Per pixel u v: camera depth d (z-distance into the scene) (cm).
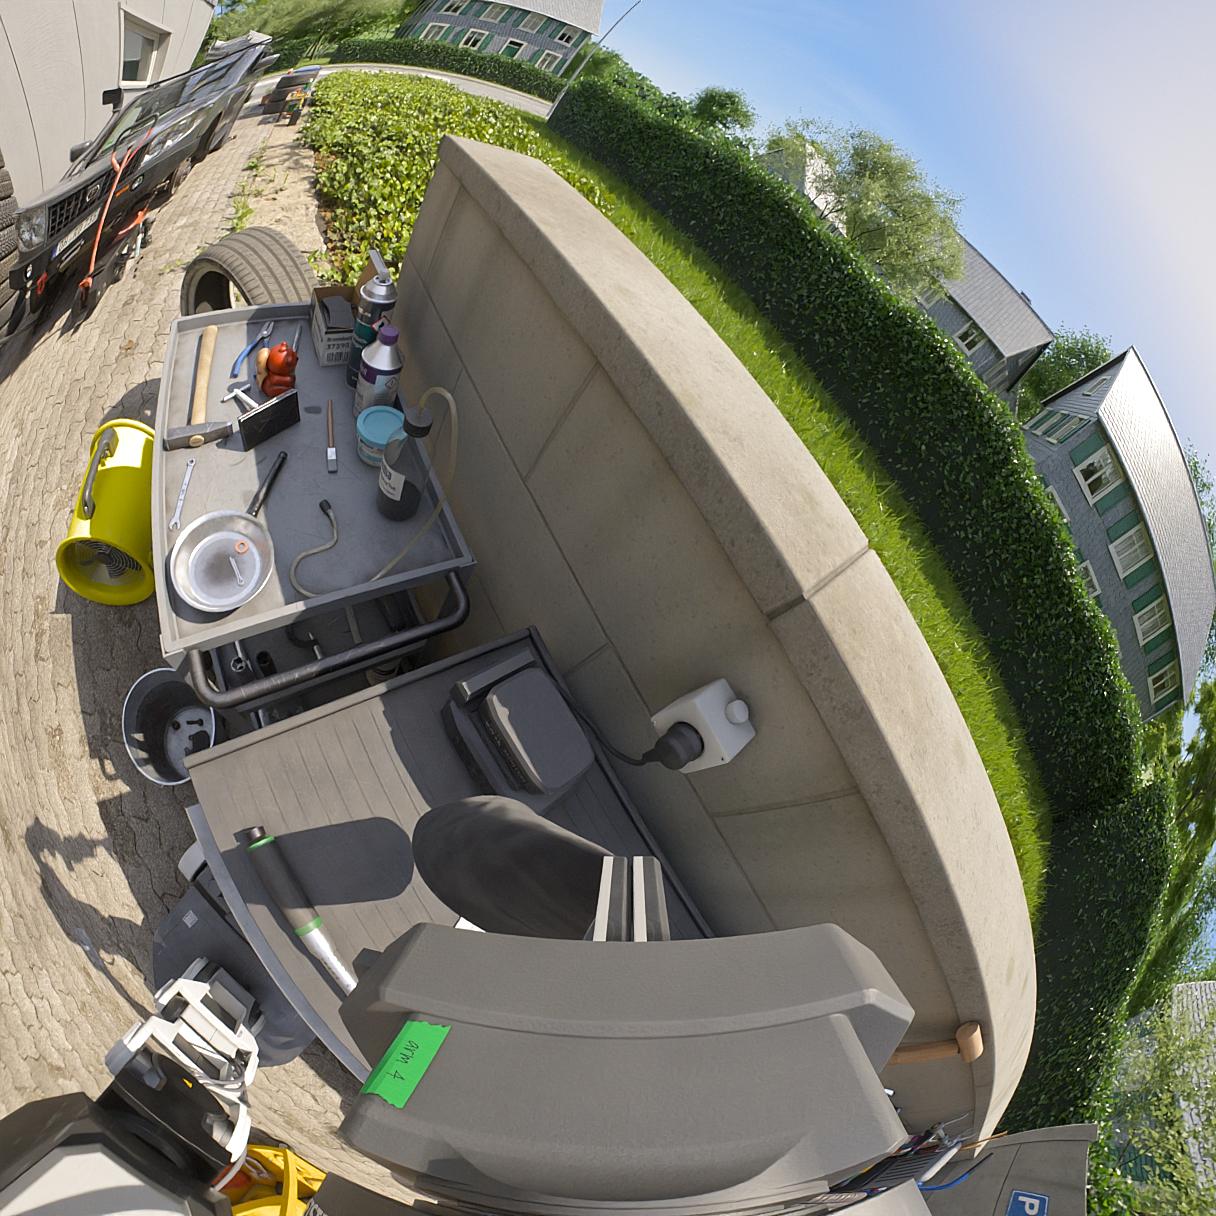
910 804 30.7
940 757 36.1
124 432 67.6
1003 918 31.8
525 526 62.3
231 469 50.6
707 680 45.5
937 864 29.3
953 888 28.4
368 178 220.1
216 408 51.9
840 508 48.1
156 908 49.6
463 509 75.4
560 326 47.2
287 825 32.0
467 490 72.7
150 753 65.1
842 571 40.9
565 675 64.8
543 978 6.3
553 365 49.8
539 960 6.7
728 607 41.3
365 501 62.1
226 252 68.4
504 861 17.6
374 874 34.6
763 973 6.2
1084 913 250.2
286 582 50.0
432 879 20.7
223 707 37.7
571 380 48.3
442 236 61.2
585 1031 5.1
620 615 52.6
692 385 41.2
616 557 50.5
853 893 37.6
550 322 48.2
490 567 73.1
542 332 49.6
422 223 65.5
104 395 87.0
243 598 44.4
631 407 41.8
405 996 5.2
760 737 42.2
